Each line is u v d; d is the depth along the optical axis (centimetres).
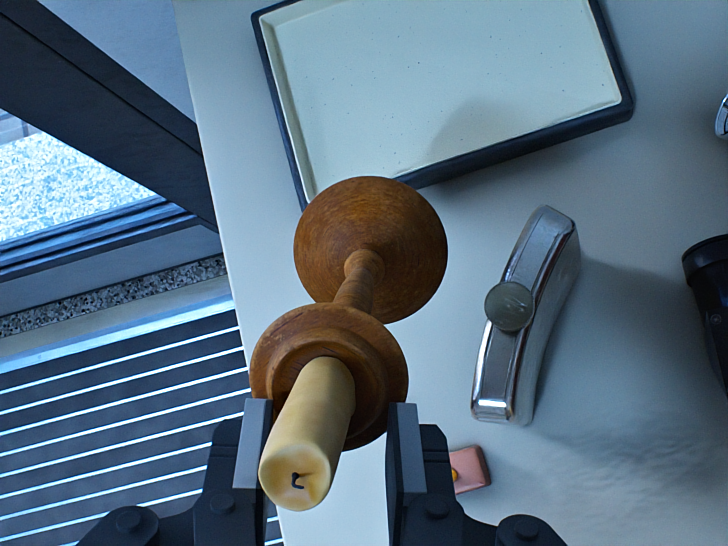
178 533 20.7
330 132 58.1
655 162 54.3
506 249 55.4
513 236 55.4
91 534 19.8
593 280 54.1
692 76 54.7
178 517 21.1
